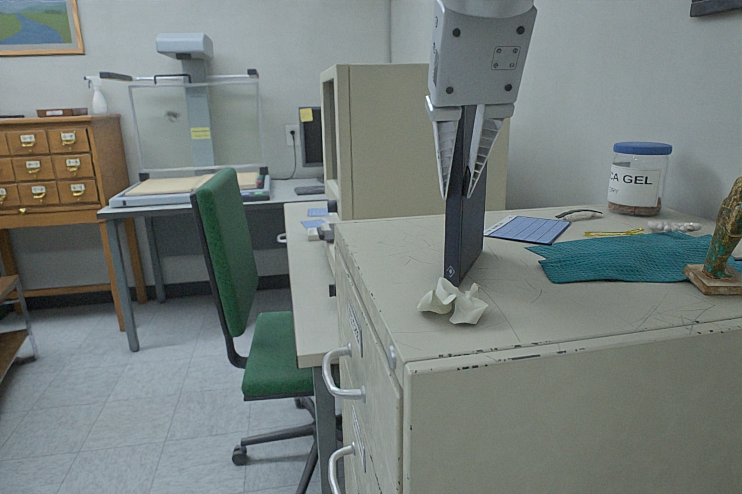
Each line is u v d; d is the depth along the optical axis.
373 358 0.485
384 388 0.436
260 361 1.387
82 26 2.477
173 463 1.610
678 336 0.401
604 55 1.001
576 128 1.119
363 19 2.745
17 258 2.749
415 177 1.155
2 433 1.756
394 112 1.099
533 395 0.385
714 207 0.767
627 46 0.932
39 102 2.540
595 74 1.035
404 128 1.115
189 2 2.546
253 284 1.516
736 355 0.420
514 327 0.422
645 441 0.428
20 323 2.673
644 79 0.895
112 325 2.638
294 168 2.918
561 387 0.388
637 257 0.557
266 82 2.743
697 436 0.441
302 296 1.148
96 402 1.948
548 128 1.237
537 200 1.320
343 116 1.079
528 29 0.349
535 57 1.270
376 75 1.067
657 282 0.515
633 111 0.932
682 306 0.455
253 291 1.496
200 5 2.560
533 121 1.308
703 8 0.735
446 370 0.362
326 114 1.418
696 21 0.769
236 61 2.679
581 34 1.070
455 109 0.400
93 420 1.835
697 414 0.432
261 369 1.345
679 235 0.684
